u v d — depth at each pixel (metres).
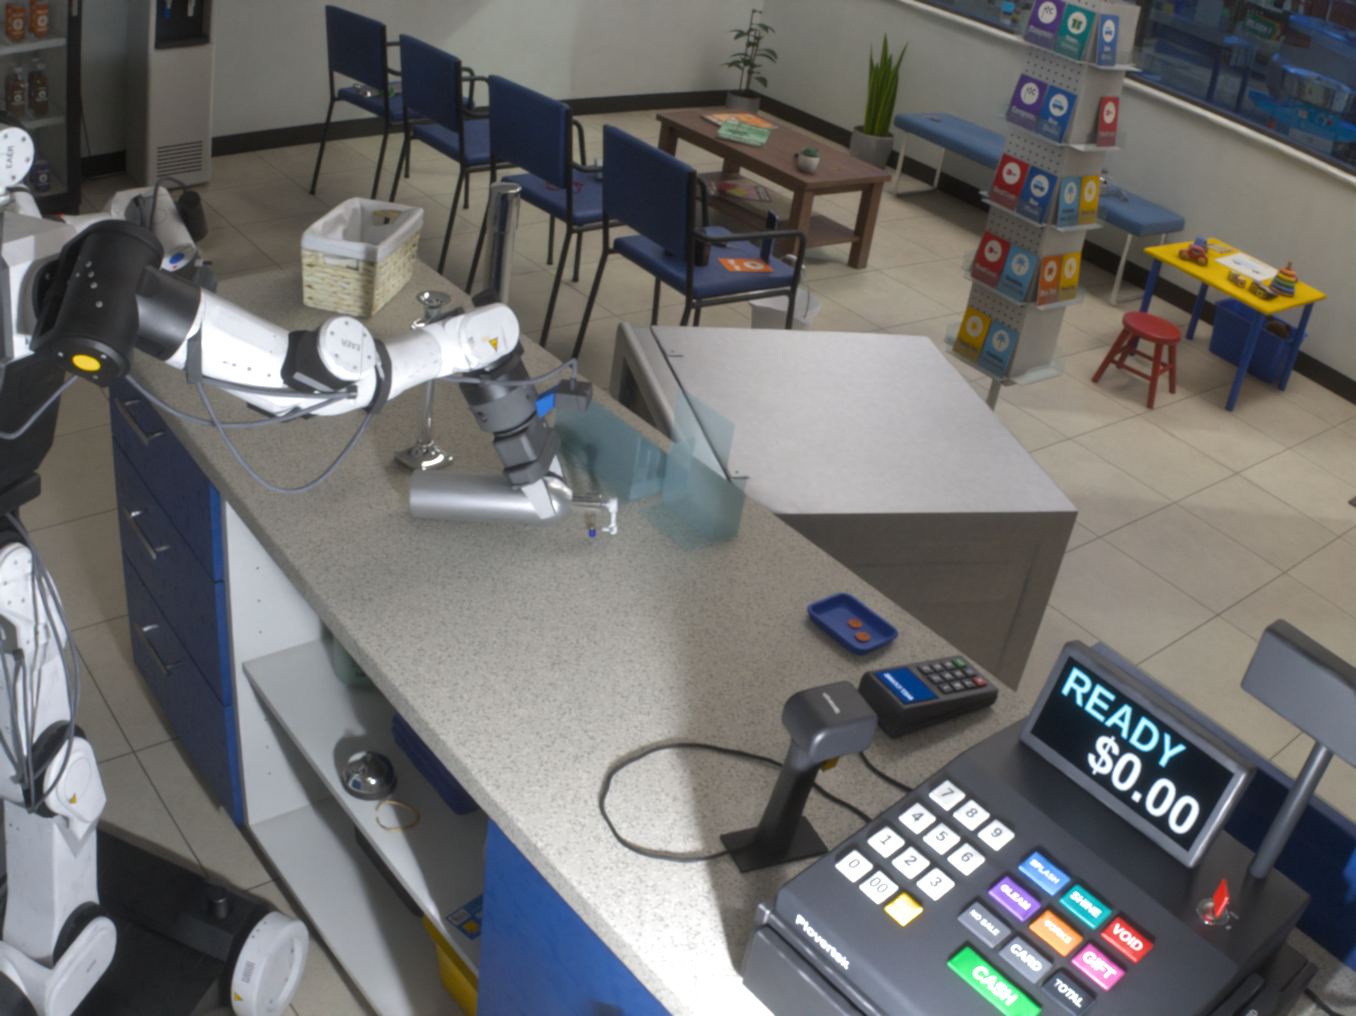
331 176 5.743
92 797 1.742
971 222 6.438
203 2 5.119
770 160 5.286
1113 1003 1.050
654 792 1.450
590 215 4.326
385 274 2.366
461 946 1.738
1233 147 5.442
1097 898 1.134
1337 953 1.327
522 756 1.468
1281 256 5.403
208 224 5.102
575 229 4.294
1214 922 1.104
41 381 1.387
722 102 7.651
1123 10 3.424
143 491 2.304
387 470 1.933
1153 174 5.813
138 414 2.222
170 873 2.127
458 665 1.585
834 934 1.129
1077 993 1.057
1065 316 5.525
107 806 2.472
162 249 1.335
